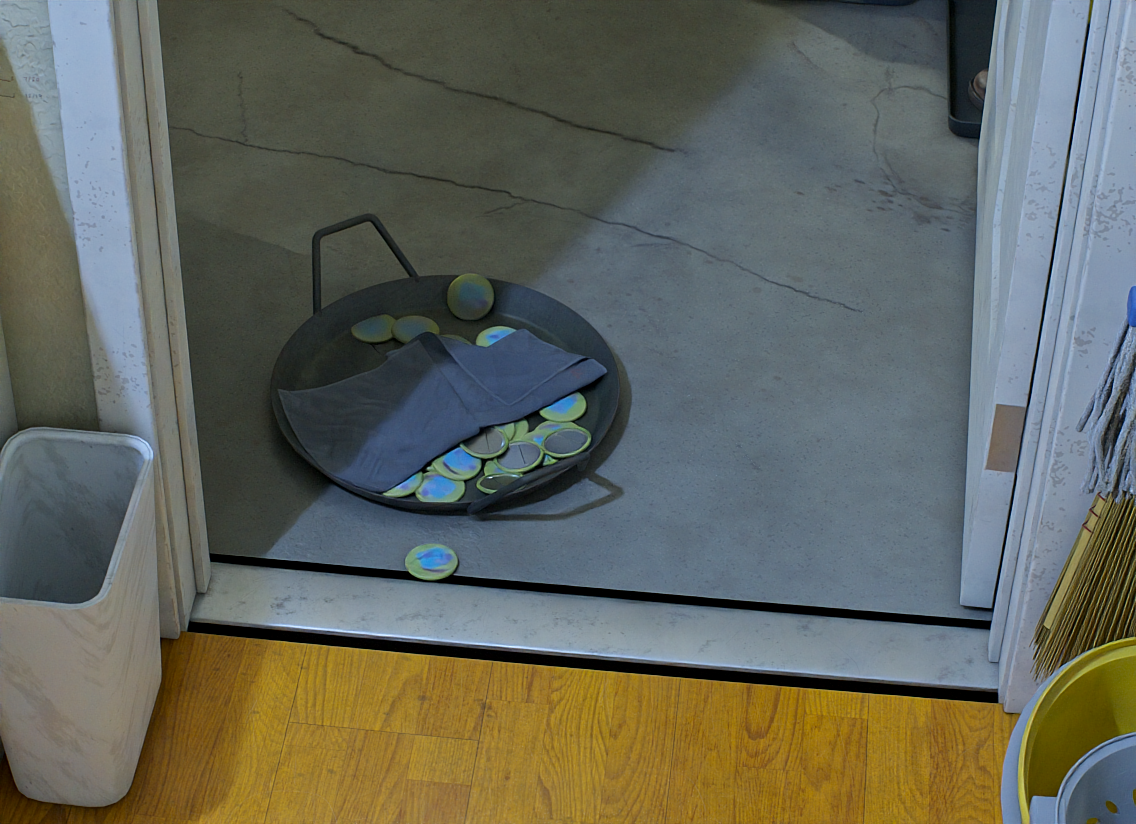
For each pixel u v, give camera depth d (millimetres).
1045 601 2603
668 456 3004
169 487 2653
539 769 2653
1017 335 2570
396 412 3021
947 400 3082
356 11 3687
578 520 2924
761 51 3624
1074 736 2457
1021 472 2590
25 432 2571
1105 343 2384
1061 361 2421
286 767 2649
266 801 2615
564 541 2899
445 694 2728
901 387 3099
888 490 2966
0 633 2426
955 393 3092
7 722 2521
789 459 3003
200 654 2764
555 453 2973
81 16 2273
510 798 2624
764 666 2757
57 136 2379
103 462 2593
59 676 2459
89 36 2286
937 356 3142
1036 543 2555
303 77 3563
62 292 2500
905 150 3455
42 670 2456
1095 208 2290
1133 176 2261
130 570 2496
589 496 2953
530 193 3371
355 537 2899
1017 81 2813
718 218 3337
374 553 2881
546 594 2833
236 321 3174
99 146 2364
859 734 2692
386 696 2724
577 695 2729
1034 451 2564
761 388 3094
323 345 3135
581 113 3506
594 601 2825
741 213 3346
